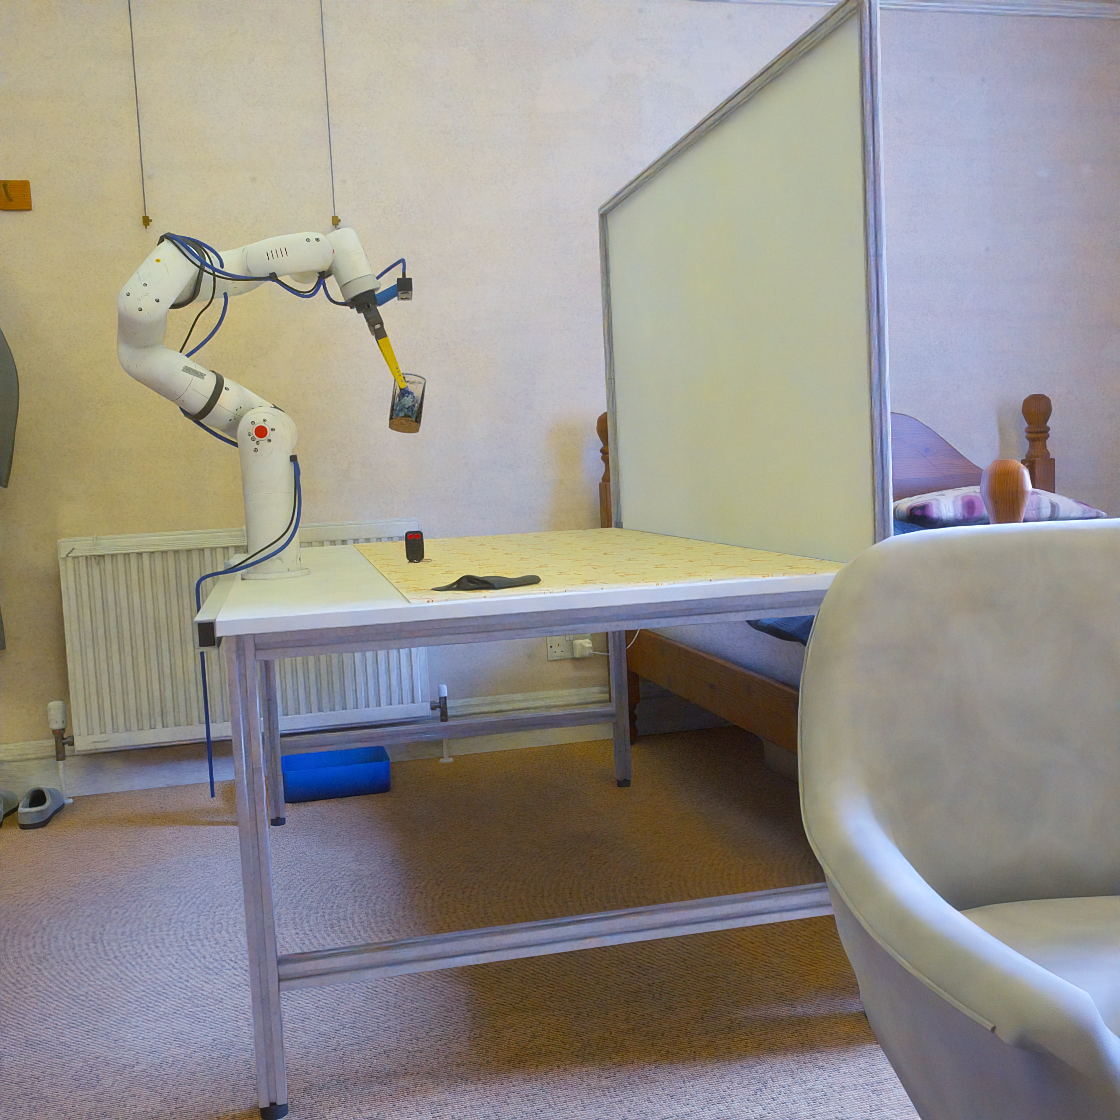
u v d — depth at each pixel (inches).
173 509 137.73
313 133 138.58
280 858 110.61
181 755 138.99
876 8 68.35
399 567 89.31
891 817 41.13
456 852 109.78
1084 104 162.46
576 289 147.32
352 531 137.53
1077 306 164.35
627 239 118.46
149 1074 71.49
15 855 115.55
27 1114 67.62
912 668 43.51
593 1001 78.17
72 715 131.82
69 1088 70.30
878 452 70.32
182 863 110.59
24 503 133.86
